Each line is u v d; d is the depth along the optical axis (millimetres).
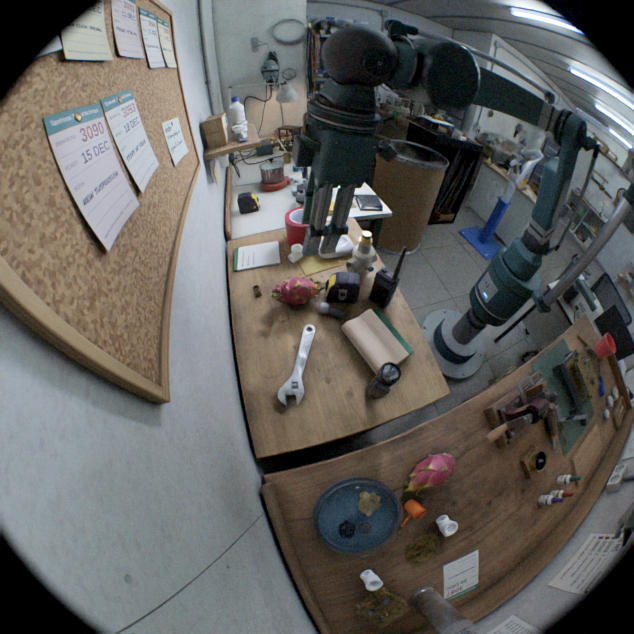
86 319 104
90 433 88
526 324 1245
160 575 67
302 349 567
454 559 292
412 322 619
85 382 99
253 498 343
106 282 132
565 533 192
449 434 477
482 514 351
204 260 489
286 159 1170
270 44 853
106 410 113
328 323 615
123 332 147
